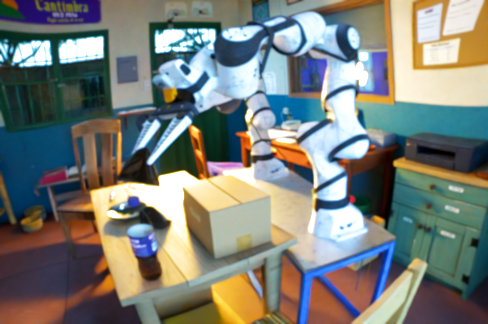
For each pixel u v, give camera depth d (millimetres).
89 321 1291
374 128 1969
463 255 1220
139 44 2979
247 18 3358
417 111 1742
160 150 540
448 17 1417
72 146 2817
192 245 850
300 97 2834
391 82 1880
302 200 1267
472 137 1430
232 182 946
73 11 2504
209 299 1291
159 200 1224
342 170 910
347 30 749
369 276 1586
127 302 592
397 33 1731
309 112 2778
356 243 868
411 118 1800
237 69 594
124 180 521
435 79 1567
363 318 339
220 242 768
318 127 885
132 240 624
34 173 2623
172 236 908
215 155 3789
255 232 818
